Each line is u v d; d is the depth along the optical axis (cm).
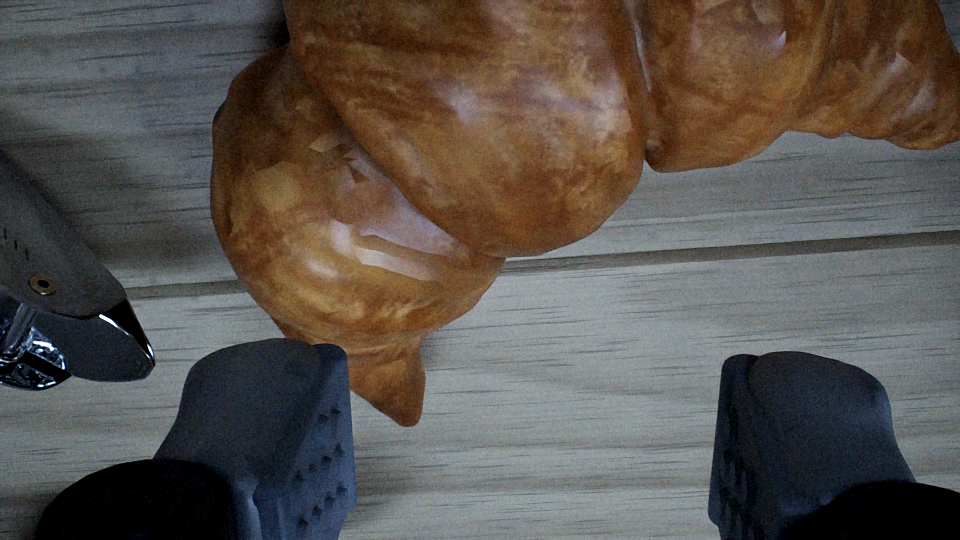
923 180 21.3
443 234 17.2
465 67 14.5
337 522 10.0
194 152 21.2
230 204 17.2
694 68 15.0
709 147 16.3
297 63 15.9
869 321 23.1
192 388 9.2
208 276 22.7
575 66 14.8
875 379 9.3
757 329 23.3
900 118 17.9
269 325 23.4
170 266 22.6
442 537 26.8
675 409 24.5
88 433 25.1
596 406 24.5
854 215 21.7
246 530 8.1
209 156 21.2
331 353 9.8
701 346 23.5
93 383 24.3
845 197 21.5
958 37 19.7
